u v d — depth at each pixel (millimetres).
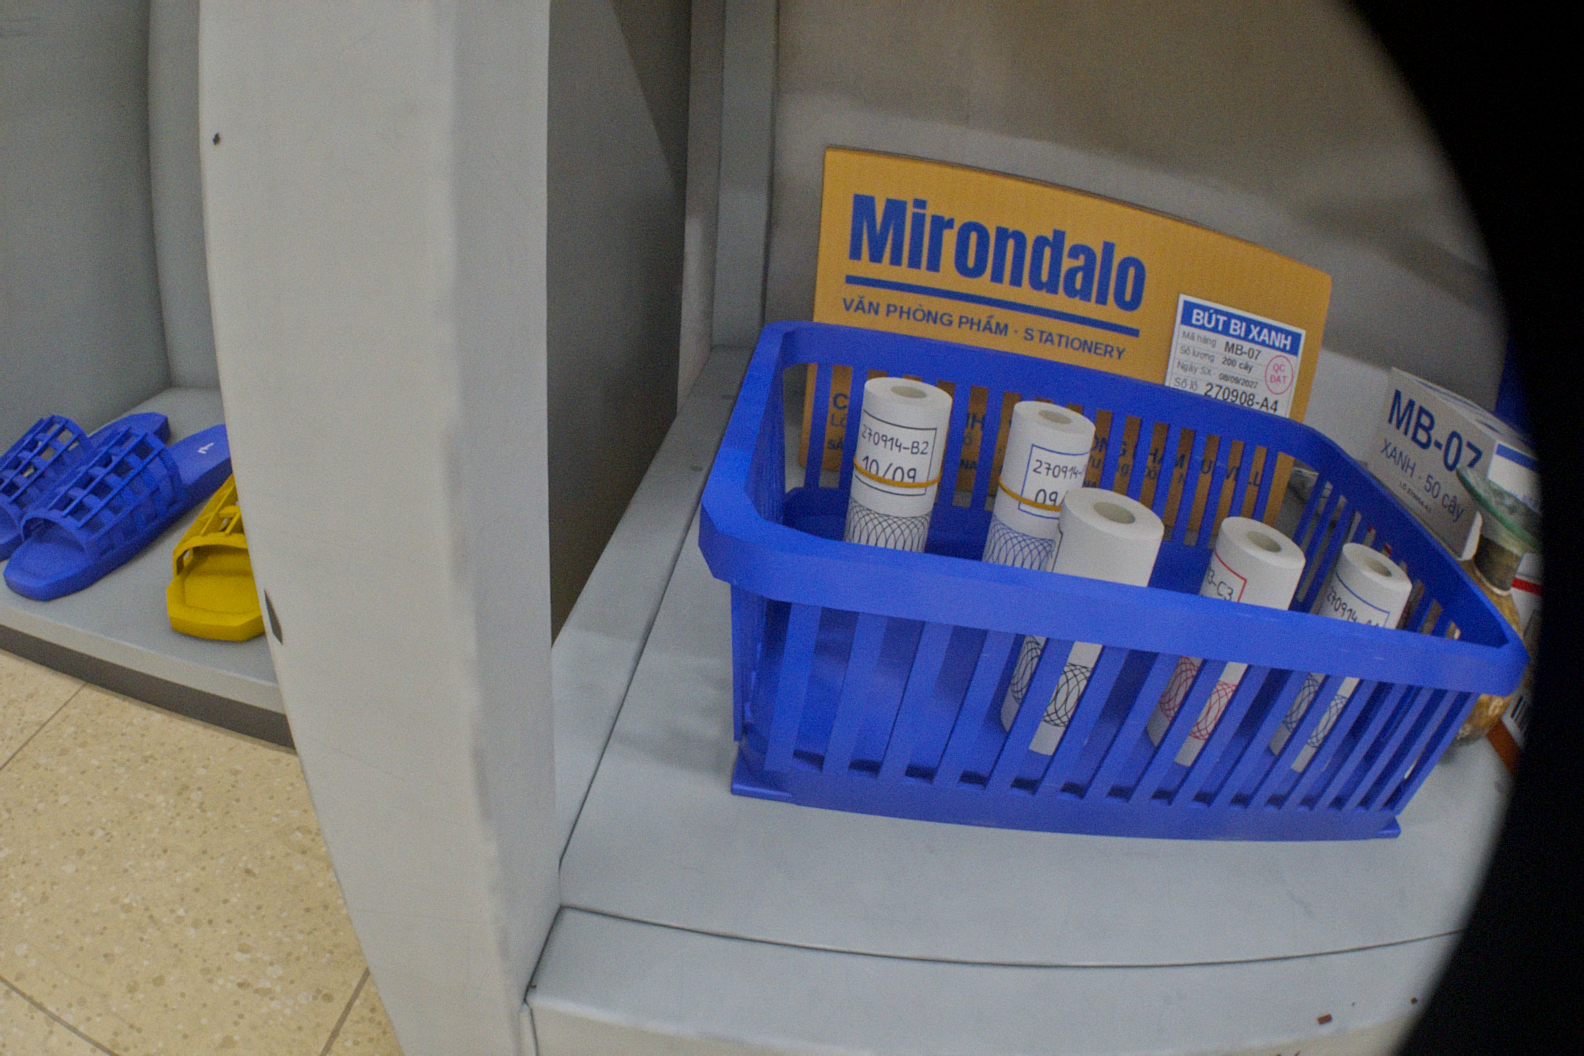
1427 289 466
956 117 567
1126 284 350
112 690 506
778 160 625
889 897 205
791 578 184
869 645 197
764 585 188
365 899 166
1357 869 182
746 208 597
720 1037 170
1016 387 347
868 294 392
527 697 155
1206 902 187
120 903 357
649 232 538
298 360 107
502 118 102
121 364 775
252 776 452
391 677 130
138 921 349
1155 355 362
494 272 110
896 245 376
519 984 176
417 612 123
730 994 180
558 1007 178
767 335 341
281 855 403
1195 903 188
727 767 251
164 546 543
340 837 157
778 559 183
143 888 369
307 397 110
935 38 538
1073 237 348
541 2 106
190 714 489
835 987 181
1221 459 329
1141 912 189
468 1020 184
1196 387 361
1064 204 341
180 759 458
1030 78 531
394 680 131
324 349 105
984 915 197
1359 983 143
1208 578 221
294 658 134
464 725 132
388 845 153
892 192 364
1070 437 278
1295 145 468
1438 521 264
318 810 154
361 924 173
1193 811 203
